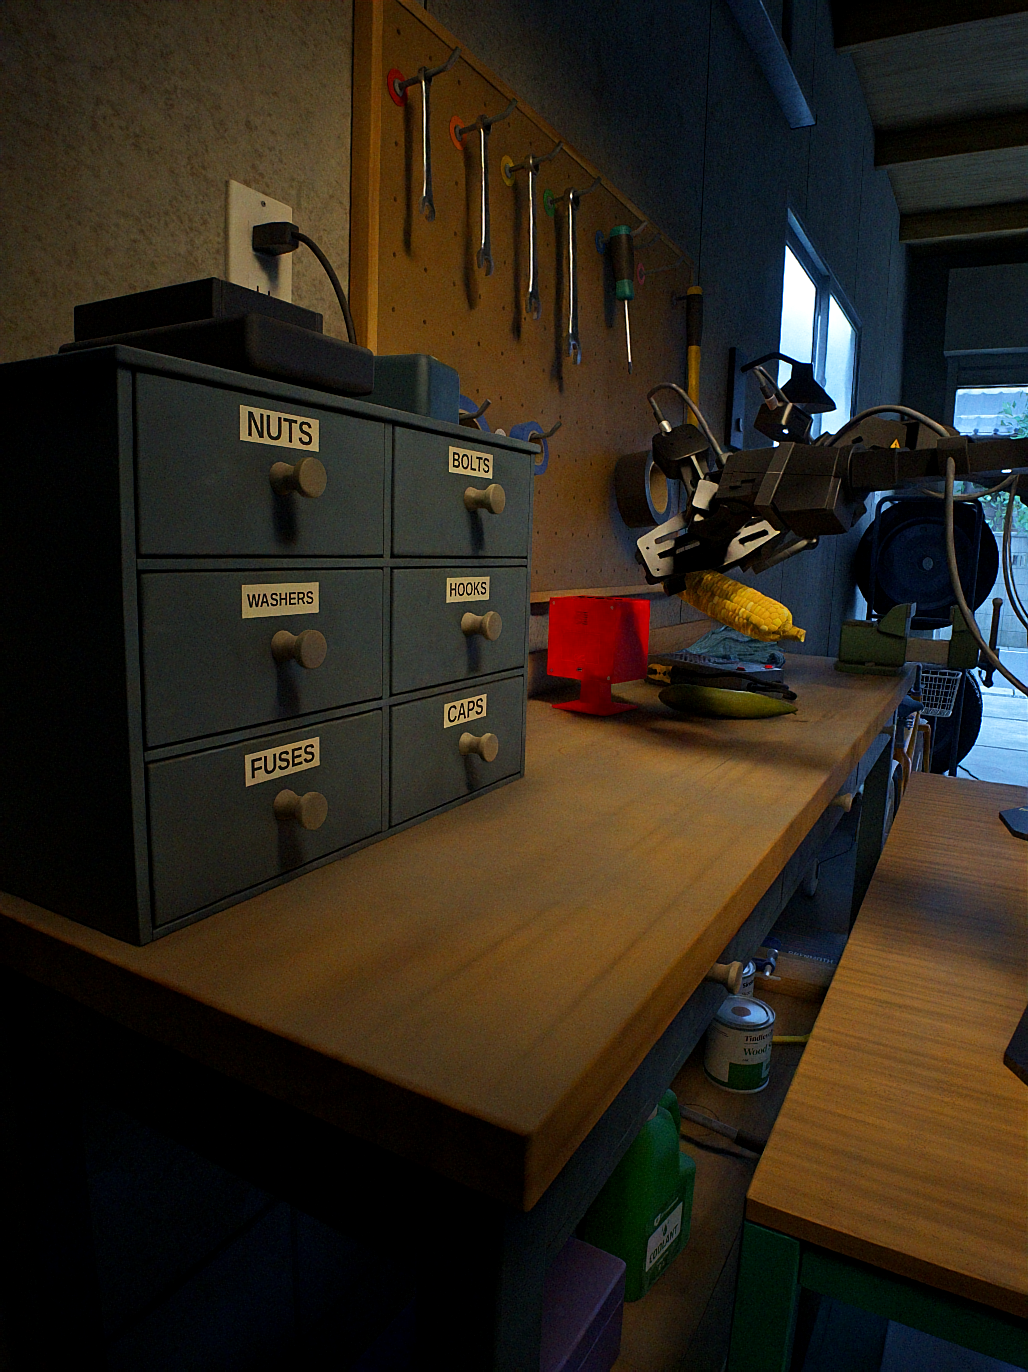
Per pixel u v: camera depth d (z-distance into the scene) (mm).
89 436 396
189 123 629
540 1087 326
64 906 454
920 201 3865
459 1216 355
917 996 672
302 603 499
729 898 517
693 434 832
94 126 565
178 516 418
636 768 812
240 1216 802
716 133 1649
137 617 405
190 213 641
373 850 575
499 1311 352
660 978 415
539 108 1065
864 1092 548
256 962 416
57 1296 567
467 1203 351
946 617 3463
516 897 505
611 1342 860
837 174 2684
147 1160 698
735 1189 1142
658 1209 956
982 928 800
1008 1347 398
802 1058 586
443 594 626
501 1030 364
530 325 1056
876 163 3277
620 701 1166
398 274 826
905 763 2966
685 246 1560
